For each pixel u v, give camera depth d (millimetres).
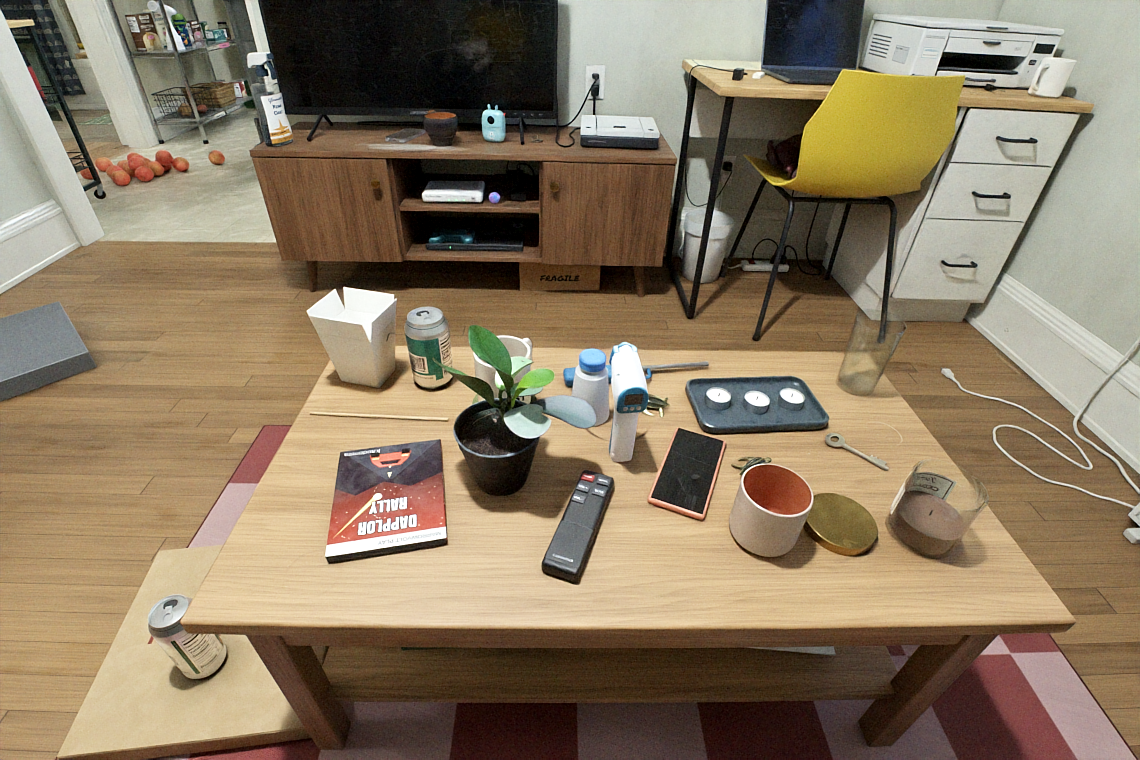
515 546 643
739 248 2332
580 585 604
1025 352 1720
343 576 604
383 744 839
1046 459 1394
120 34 3266
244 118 4291
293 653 664
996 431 1479
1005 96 1502
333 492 701
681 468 738
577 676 797
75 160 3316
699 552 642
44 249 2136
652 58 1921
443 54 1707
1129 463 1383
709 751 843
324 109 1796
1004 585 613
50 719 850
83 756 775
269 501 686
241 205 2723
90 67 4314
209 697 843
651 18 1849
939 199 1632
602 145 1750
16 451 1323
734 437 804
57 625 976
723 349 1772
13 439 1356
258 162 1681
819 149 1504
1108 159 1466
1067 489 1310
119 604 1014
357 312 878
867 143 1477
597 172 1714
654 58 1921
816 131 1475
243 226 2504
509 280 2125
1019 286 1758
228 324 1820
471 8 1636
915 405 1562
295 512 673
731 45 1899
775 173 1786
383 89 1764
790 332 1868
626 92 1985
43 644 946
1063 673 945
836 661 822
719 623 571
